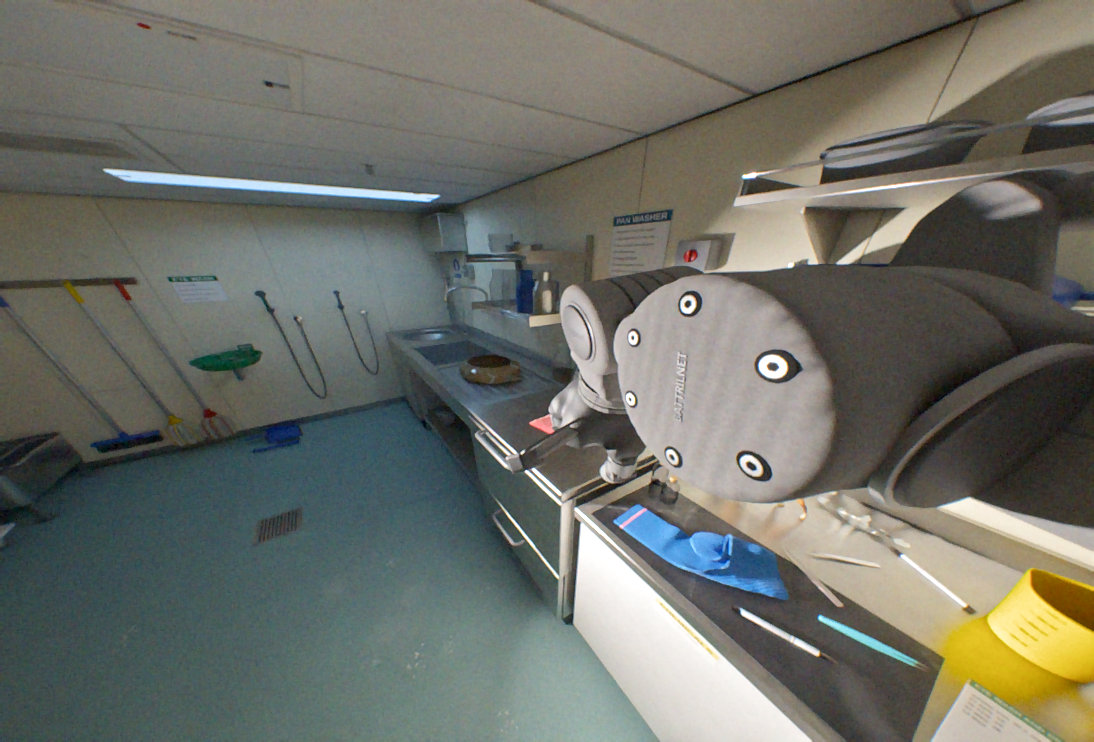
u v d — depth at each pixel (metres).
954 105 0.522
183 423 2.220
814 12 0.472
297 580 1.383
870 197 0.476
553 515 0.858
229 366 1.968
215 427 2.308
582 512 0.771
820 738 0.411
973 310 0.066
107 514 1.761
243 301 2.169
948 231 0.102
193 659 1.114
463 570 1.416
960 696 0.443
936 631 0.519
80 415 2.011
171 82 0.625
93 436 2.084
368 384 2.853
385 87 0.661
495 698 1.004
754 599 0.569
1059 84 0.450
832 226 0.644
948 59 0.514
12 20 0.460
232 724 0.956
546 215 1.434
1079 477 0.064
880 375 0.057
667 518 0.746
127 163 1.139
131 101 0.703
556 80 0.643
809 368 0.060
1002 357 0.063
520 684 1.036
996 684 0.455
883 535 0.679
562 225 1.370
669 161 0.921
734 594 0.578
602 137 0.959
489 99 0.718
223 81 0.624
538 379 1.618
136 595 1.330
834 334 0.058
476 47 0.539
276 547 1.543
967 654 0.489
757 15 0.476
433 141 0.970
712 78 0.648
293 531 1.630
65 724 0.961
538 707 0.982
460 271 2.237
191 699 1.012
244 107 0.738
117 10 0.449
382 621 1.222
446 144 0.997
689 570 0.610
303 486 1.957
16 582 1.392
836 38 0.530
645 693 0.833
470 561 1.458
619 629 0.840
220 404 2.359
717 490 0.088
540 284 1.295
